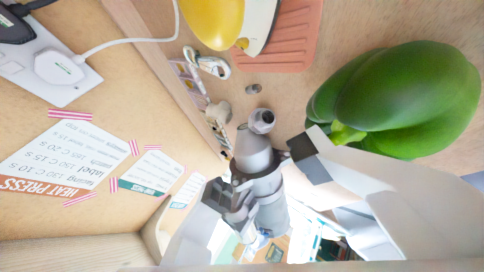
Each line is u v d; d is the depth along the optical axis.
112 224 0.409
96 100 0.275
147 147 0.399
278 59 0.163
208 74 0.281
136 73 0.310
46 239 0.292
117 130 0.324
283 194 0.333
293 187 0.523
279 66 0.170
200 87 0.319
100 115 0.289
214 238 1.622
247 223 0.268
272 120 0.235
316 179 0.052
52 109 0.233
